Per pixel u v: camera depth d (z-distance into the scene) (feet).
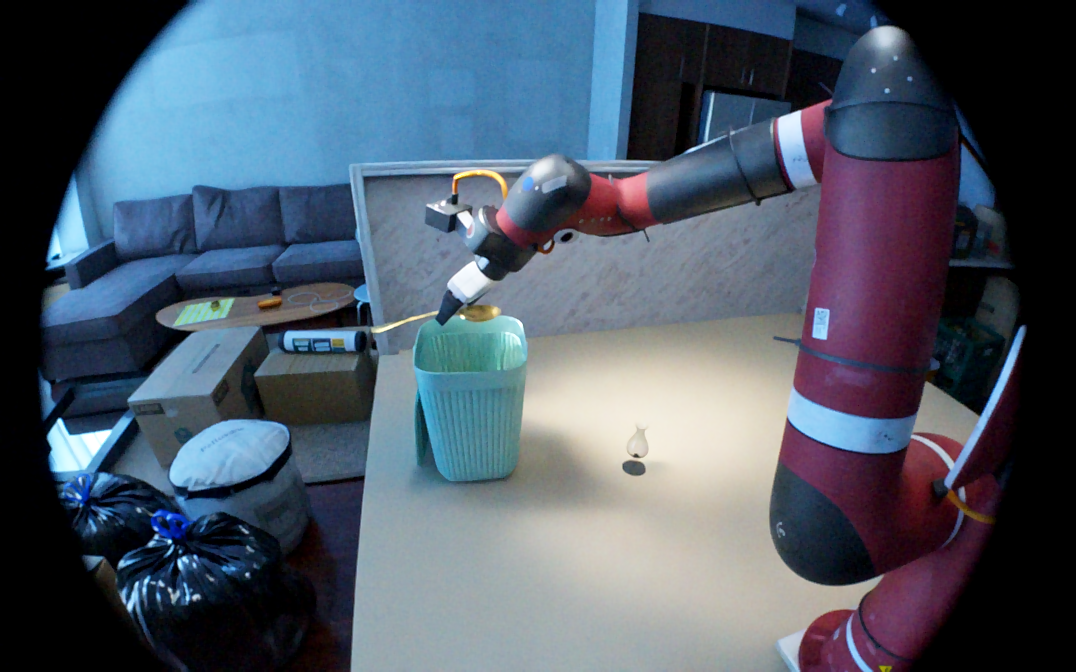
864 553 1.127
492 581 2.291
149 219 10.566
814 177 1.509
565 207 1.829
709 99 11.012
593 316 4.957
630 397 3.866
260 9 9.589
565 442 3.312
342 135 11.656
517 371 2.408
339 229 11.756
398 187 3.796
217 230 10.988
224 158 11.153
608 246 4.579
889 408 1.005
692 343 4.828
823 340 1.089
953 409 3.709
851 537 1.125
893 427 1.020
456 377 2.345
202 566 3.135
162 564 3.192
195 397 5.667
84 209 10.125
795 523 1.232
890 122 0.869
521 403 2.631
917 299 0.925
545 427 3.468
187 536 3.431
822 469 1.132
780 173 1.533
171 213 10.717
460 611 2.133
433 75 11.440
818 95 12.901
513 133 12.673
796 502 1.219
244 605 3.190
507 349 3.017
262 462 4.473
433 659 1.911
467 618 2.101
